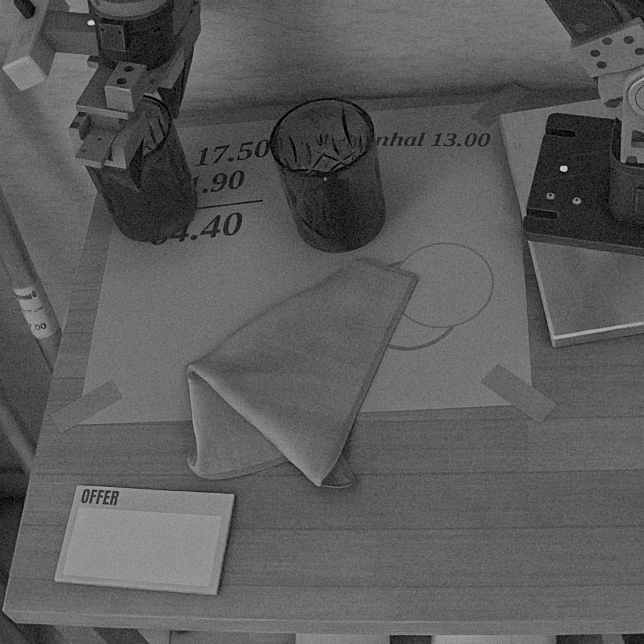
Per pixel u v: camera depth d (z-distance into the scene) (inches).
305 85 41.22
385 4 37.87
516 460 32.09
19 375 59.36
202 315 36.56
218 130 40.99
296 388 33.78
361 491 32.32
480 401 33.30
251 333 34.94
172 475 33.54
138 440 34.38
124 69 32.21
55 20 33.19
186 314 36.68
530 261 35.75
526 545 30.65
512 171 37.26
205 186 39.59
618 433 32.03
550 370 33.50
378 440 33.13
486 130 39.01
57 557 32.62
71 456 34.44
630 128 31.49
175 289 37.31
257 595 31.07
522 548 30.62
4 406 49.75
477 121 39.29
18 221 48.81
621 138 31.96
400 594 30.45
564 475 31.60
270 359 34.39
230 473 33.14
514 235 36.38
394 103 40.39
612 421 32.27
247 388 33.75
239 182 39.44
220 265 37.56
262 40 39.58
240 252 37.73
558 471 31.69
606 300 33.82
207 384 34.60
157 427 34.53
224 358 34.56
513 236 36.36
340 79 40.85
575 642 49.06
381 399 33.85
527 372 33.58
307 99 41.79
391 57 39.80
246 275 37.16
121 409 35.08
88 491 33.45
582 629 29.63
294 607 30.71
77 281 38.18
